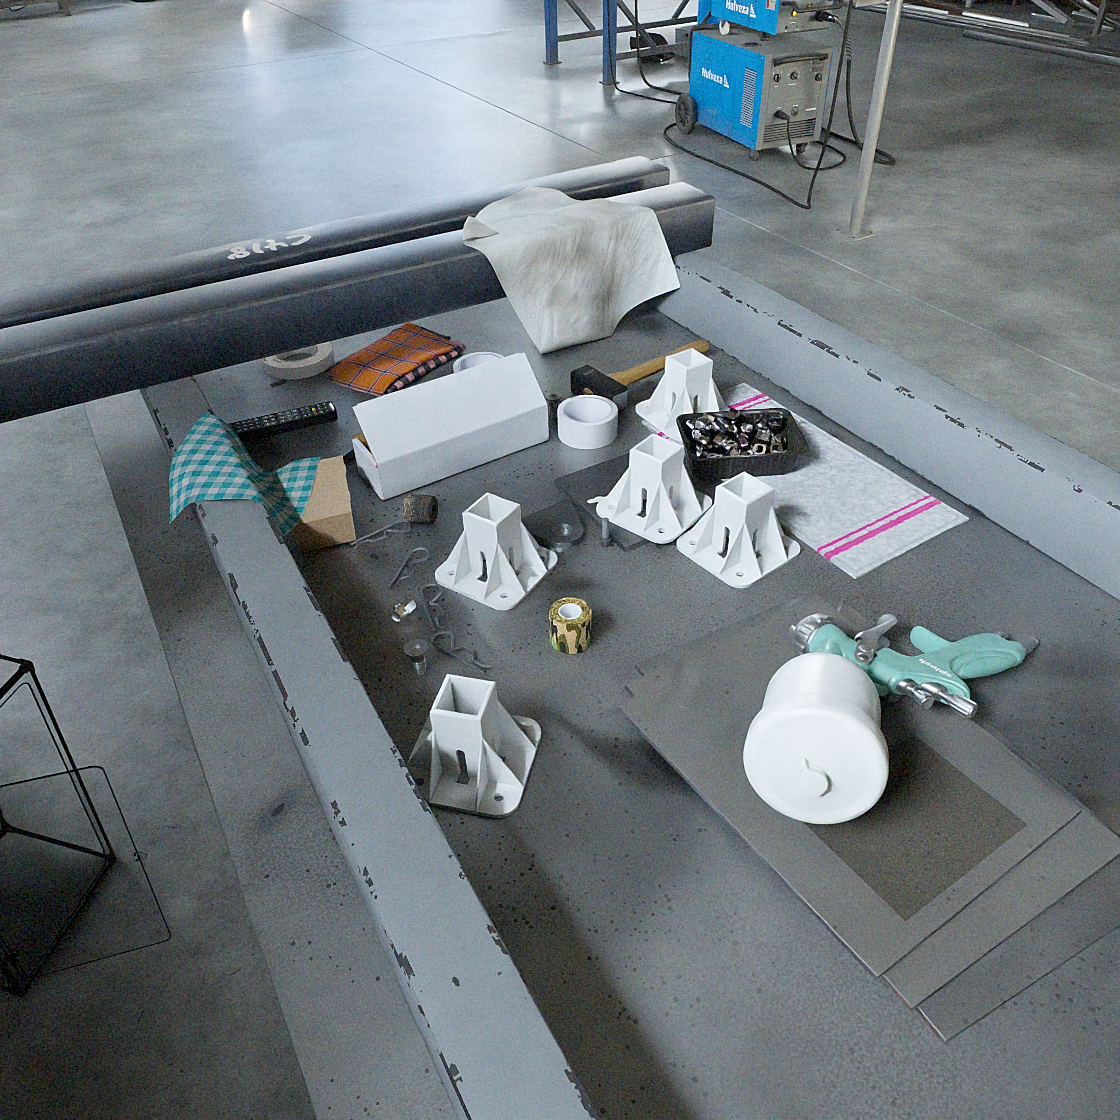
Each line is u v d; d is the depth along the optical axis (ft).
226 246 5.394
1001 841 2.911
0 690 4.808
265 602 3.431
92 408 5.402
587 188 6.052
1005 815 2.985
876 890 2.796
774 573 4.073
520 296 5.501
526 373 4.819
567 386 5.439
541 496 4.579
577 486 4.581
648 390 5.374
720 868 2.956
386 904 2.467
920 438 4.522
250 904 2.906
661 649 3.728
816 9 16.007
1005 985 2.614
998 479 4.192
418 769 3.271
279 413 5.162
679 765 3.180
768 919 2.817
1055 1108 2.390
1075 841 2.935
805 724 2.711
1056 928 2.740
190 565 4.237
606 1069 2.496
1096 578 3.918
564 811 3.141
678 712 3.365
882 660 3.310
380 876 2.533
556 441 4.972
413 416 4.549
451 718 3.045
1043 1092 2.421
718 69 18.118
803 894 2.793
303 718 2.984
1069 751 3.274
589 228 5.493
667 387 5.023
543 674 3.639
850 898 2.778
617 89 22.841
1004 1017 2.571
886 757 2.696
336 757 2.857
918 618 3.824
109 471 4.871
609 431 4.881
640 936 2.786
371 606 3.981
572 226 5.467
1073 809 2.997
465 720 3.034
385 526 4.399
